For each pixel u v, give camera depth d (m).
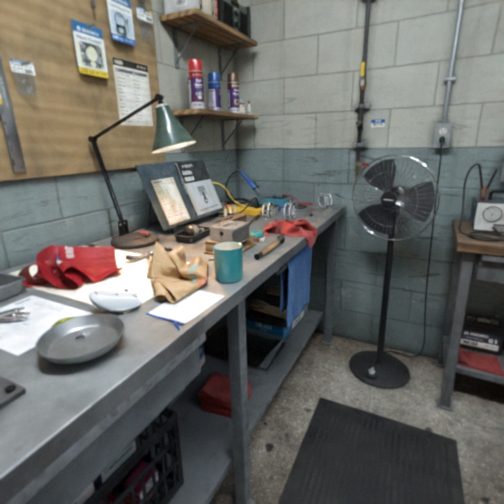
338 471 1.352
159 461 1.192
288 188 2.173
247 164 2.259
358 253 2.078
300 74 1.958
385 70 1.763
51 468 0.469
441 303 1.936
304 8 1.860
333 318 2.268
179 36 1.656
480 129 1.650
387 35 1.721
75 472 0.536
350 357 2.059
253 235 1.226
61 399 0.517
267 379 1.588
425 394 1.754
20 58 1.031
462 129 1.682
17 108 1.037
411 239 1.920
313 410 1.662
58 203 1.201
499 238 1.428
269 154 2.171
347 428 1.551
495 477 1.341
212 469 1.159
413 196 1.583
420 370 1.934
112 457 0.601
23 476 0.427
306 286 1.515
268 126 2.126
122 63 1.356
